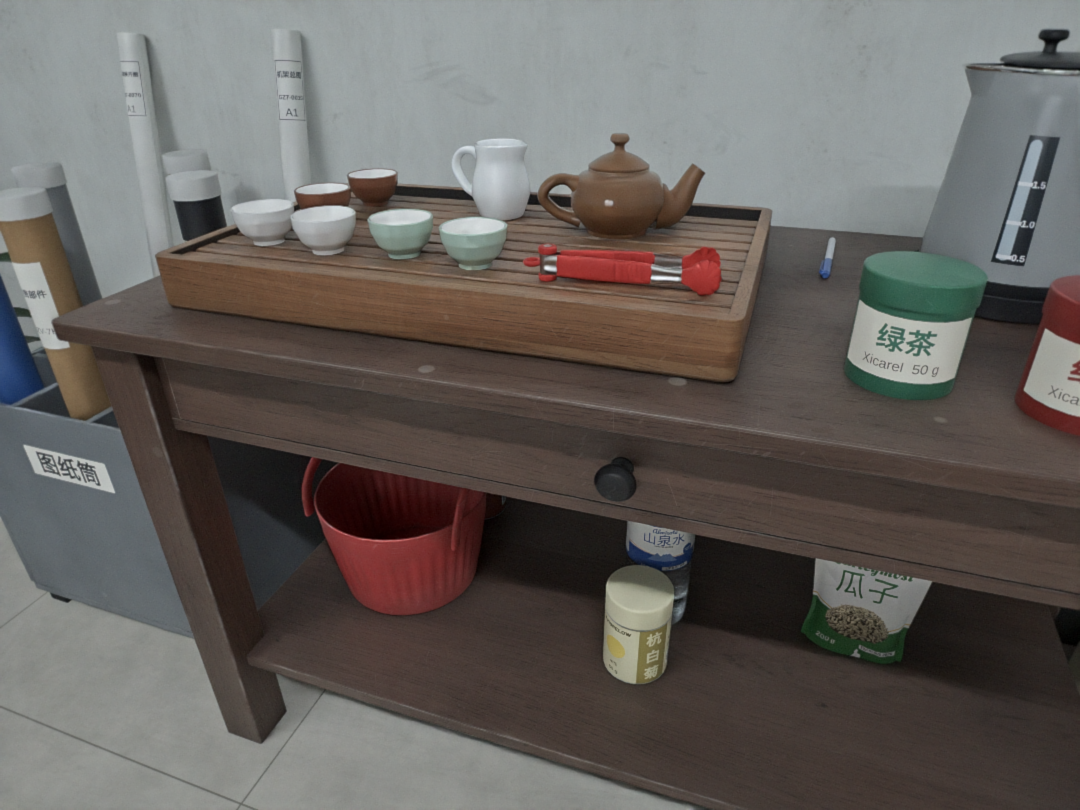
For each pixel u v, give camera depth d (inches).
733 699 33.86
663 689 34.43
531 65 39.02
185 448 30.53
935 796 29.41
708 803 29.71
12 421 39.65
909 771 30.43
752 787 29.95
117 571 43.40
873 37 33.25
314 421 26.74
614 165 27.39
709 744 31.78
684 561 35.87
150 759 38.16
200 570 32.77
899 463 18.29
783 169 37.26
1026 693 33.80
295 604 39.69
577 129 39.82
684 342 21.25
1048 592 20.24
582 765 31.34
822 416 19.82
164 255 26.72
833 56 34.15
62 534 43.57
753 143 37.15
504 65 39.50
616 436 22.57
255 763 37.96
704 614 38.70
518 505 47.51
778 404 20.46
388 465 26.63
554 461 23.86
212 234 29.22
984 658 35.71
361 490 42.75
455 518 35.40
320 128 45.07
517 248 27.68
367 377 22.89
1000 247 25.14
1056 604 20.33
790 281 29.73
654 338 21.51
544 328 22.61
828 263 30.69
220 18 43.79
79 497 40.95
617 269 23.15
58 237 36.25
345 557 36.93
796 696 33.95
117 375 28.25
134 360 27.49
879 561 21.61
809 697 33.88
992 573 20.47
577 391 21.30
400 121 43.07
